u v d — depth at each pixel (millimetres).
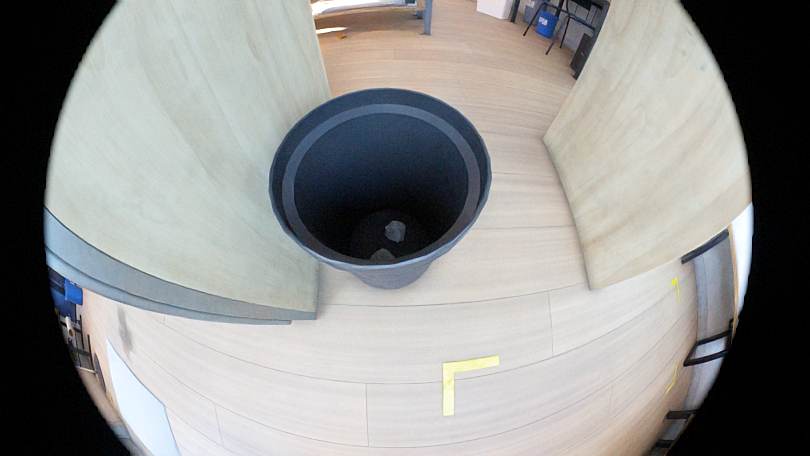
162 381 289
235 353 397
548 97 837
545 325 431
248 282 230
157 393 252
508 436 309
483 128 701
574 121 496
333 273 498
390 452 310
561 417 307
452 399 370
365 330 444
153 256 94
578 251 509
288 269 346
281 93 294
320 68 450
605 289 452
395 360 416
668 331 319
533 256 509
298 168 265
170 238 115
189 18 70
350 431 335
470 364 405
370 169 416
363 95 282
